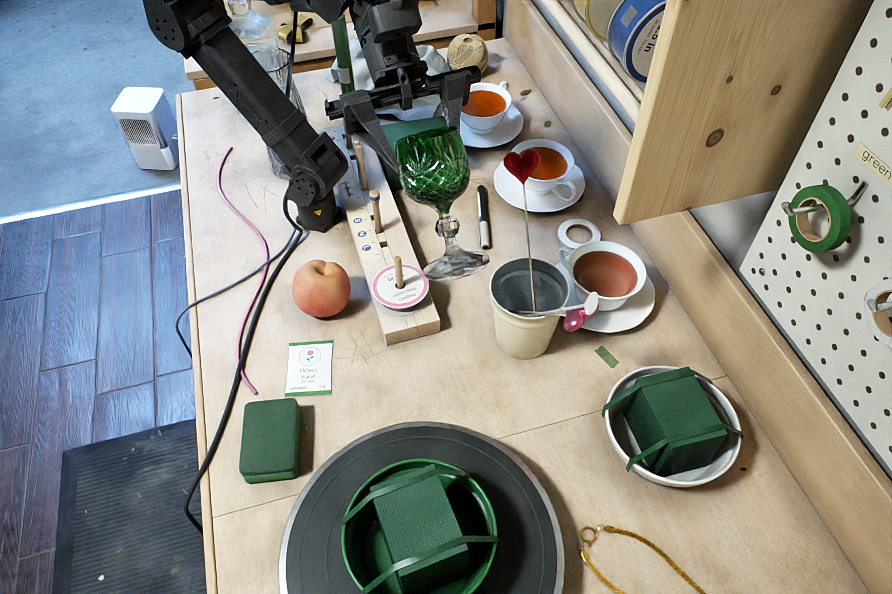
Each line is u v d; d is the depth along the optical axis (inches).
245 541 29.56
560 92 46.83
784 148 26.34
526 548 27.58
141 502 67.27
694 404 29.70
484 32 57.52
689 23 20.49
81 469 69.59
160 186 97.06
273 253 40.40
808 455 29.60
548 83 48.54
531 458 31.84
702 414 29.38
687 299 36.58
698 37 20.99
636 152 24.34
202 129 48.11
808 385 28.71
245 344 35.89
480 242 40.47
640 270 36.15
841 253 24.50
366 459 30.16
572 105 45.37
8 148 103.21
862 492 26.85
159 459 70.17
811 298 26.57
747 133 25.05
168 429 72.39
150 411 73.96
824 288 25.75
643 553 29.00
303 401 33.96
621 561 28.80
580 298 36.73
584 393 34.02
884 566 26.60
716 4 20.24
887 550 26.24
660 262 38.55
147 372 77.17
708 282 34.18
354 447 30.53
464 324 36.86
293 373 34.88
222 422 32.98
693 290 35.76
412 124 43.01
